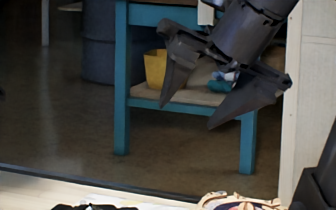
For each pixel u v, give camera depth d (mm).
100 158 4131
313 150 2710
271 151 4311
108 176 3876
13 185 1255
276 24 937
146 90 4210
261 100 978
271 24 938
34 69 6090
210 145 4387
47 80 5755
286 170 2755
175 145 4372
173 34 942
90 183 3778
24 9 9054
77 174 3891
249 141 3915
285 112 2718
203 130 4657
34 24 8077
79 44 7096
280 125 4795
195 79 4481
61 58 6502
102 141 4407
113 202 1196
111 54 5630
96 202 1194
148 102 4092
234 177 3907
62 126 4662
